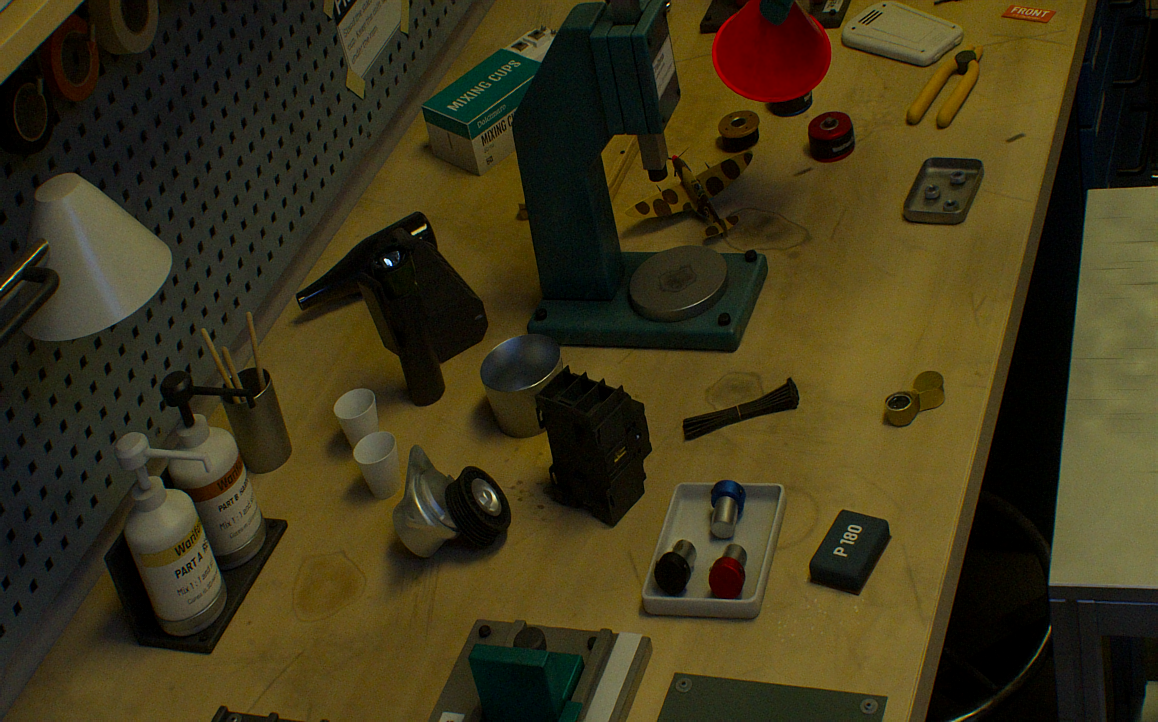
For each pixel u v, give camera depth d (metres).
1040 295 2.509
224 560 1.641
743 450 1.618
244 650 1.576
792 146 1.980
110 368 1.675
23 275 1.334
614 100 1.660
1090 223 1.948
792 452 1.600
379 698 1.493
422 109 2.120
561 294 1.817
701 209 1.899
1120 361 1.769
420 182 2.115
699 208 1.905
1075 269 2.468
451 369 1.818
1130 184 2.732
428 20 2.216
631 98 1.653
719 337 1.724
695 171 1.989
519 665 1.371
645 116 1.660
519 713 1.401
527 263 1.931
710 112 2.077
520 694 1.389
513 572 1.569
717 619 1.468
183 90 1.808
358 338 1.900
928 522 1.494
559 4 2.378
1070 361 1.787
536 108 1.707
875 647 1.405
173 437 1.808
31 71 1.504
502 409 1.695
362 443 1.690
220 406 1.867
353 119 2.059
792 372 1.685
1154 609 1.557
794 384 1.650
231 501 1.620
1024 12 2.074
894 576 1.457
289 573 1.640
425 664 1.510
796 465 1.586
